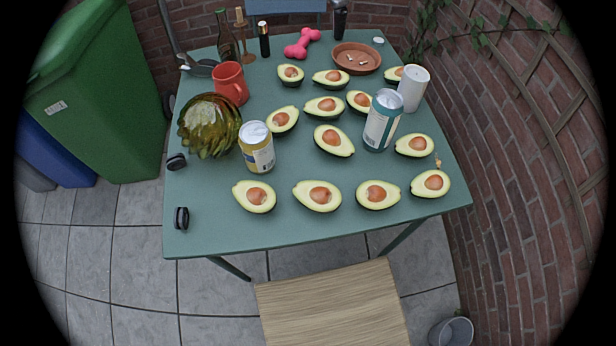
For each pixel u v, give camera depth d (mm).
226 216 537
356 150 620
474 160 984
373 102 510
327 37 847
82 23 545
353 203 556
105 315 960
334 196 522
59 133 783
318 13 1176
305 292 712
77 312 924
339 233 525
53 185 1263
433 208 551
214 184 572
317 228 530
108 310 979
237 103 664
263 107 681
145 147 1208
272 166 572
